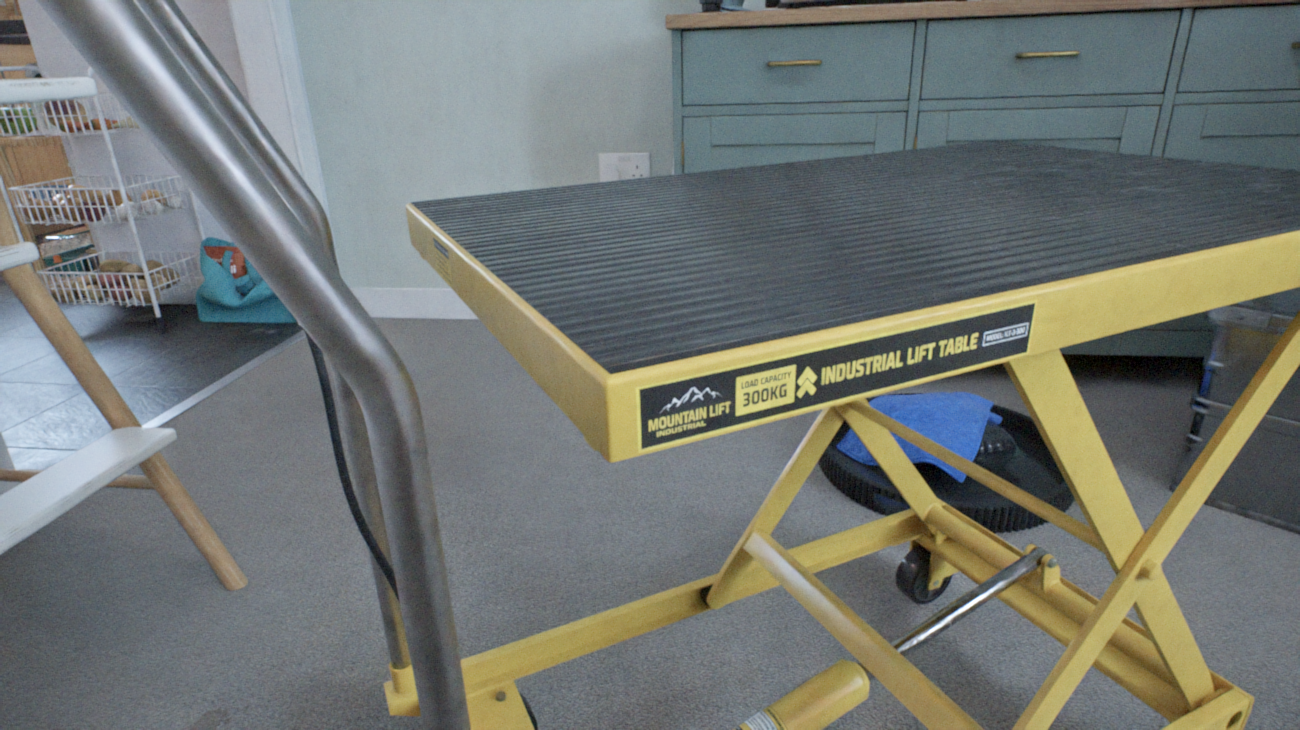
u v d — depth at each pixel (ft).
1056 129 5.170
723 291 1.310
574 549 4.174
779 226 1.772
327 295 0.867
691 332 1.120
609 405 0.991
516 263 1.535
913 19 5.021
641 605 2.996
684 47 5.321
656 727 3.059
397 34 6.978
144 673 3.429
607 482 4.813
